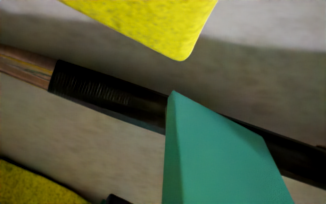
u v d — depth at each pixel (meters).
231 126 0.131
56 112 0.181
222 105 0.161
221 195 0.101
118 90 0.154
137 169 0.200
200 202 0.095
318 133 0.162
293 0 0.126
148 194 0.213
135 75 0.158
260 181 0.114
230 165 0.113
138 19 0.093
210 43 0.142
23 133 0.196
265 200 0.108
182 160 0.105
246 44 0.140
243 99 0.157
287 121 0.161
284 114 0.159
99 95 0.154
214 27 0.137
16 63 0.153
